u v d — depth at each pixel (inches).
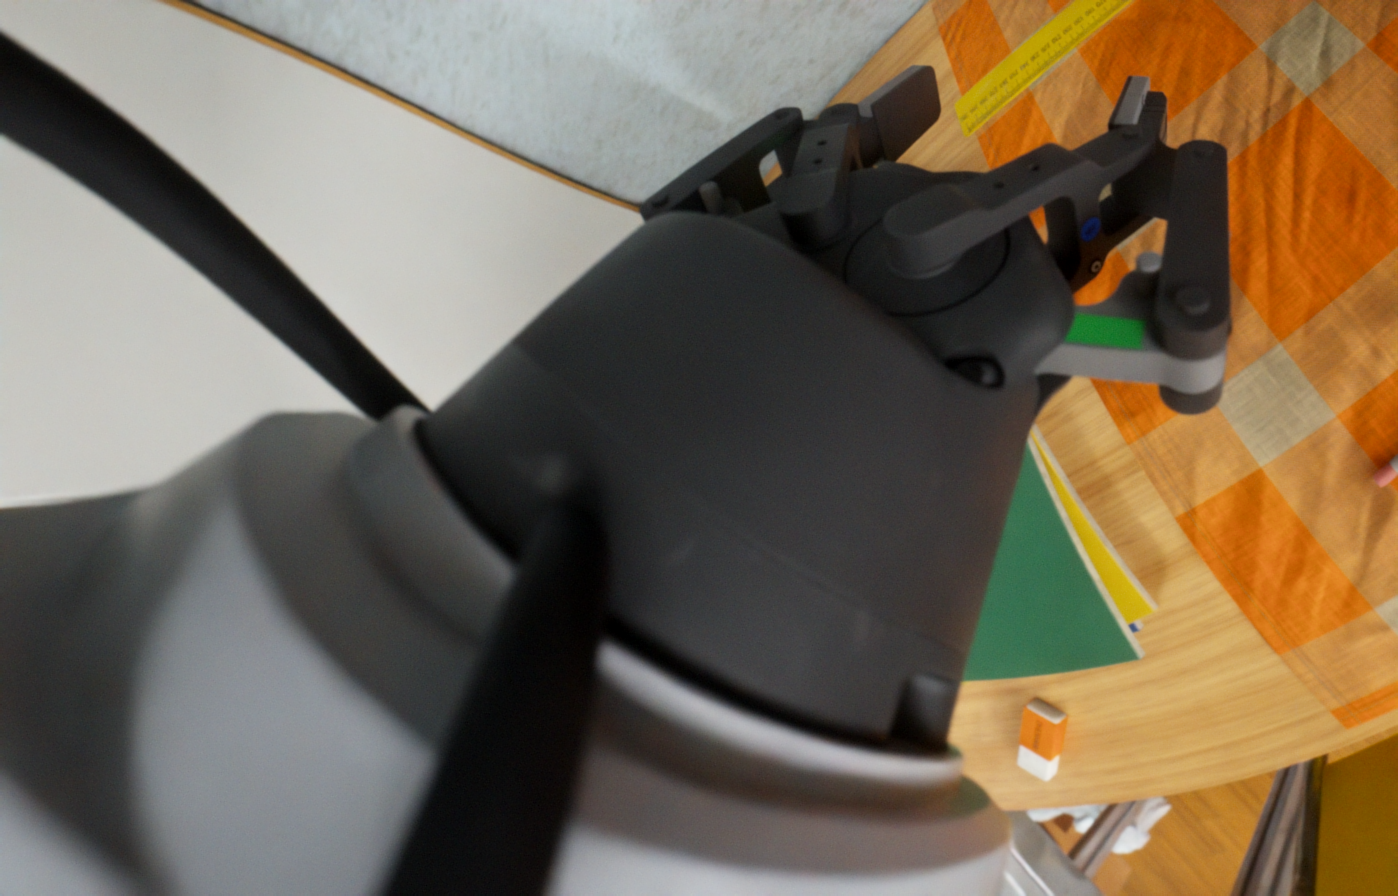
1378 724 4.09
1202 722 4.85
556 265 8.01
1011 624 6.08
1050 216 4.39
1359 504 6.60
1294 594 6.04
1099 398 8.92
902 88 5.85
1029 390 2.63
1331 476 6.99
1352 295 8.39
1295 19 11.39
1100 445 8.44
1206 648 5.81
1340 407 7.54
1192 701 5.17
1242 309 8.92
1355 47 10.58
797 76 15.69
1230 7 12.14
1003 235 3.45
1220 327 2.78
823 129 4.18
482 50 6.27
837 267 2.88
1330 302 8.46
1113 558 6.69
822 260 2.91
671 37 11.59
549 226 8.41
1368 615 5.46
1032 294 2.95
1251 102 10.83
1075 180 4.03
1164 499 7.57
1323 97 10.33
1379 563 5.94
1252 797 13.87
